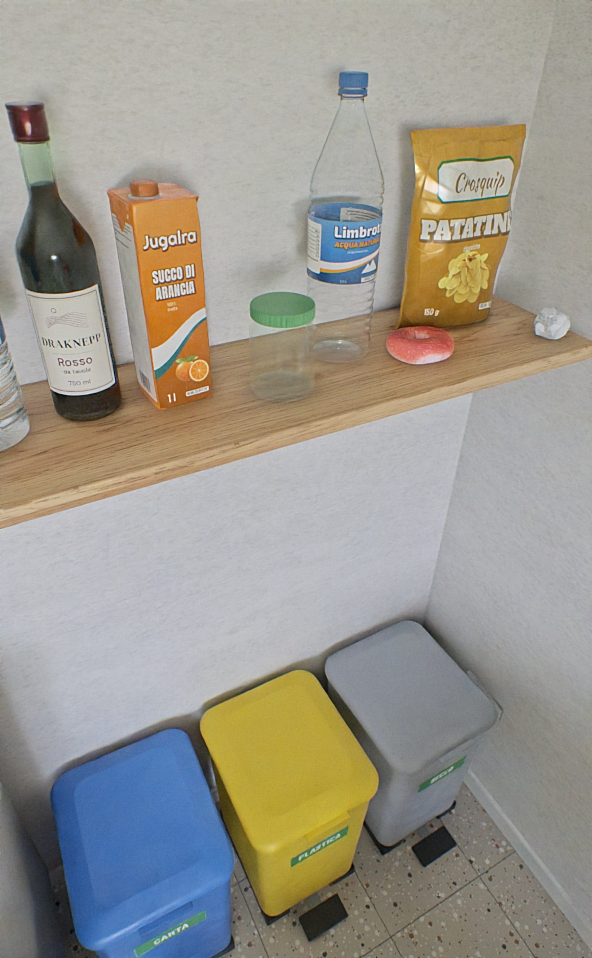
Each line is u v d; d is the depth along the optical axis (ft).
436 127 2.729
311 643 4.522
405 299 2.833
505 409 3.638
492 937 4.366
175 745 3.957
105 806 3.640
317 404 2.366
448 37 2.532
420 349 2.602
